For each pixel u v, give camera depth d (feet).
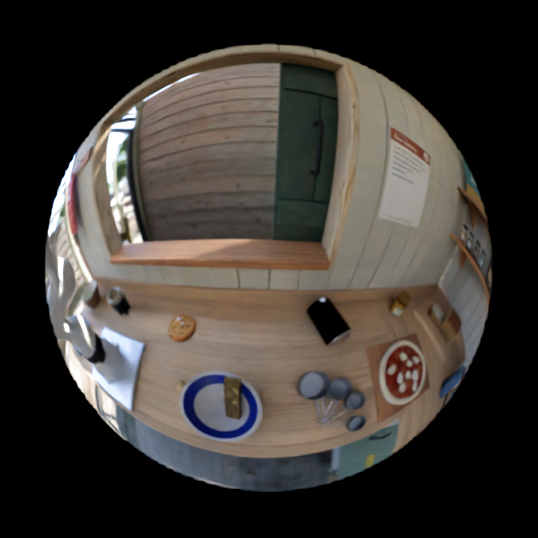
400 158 0.860
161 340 1.416
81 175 0.589
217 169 3.188
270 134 2.702
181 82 1.227
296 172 1.390
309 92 0.783
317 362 1.366
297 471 1.110
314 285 1.828
